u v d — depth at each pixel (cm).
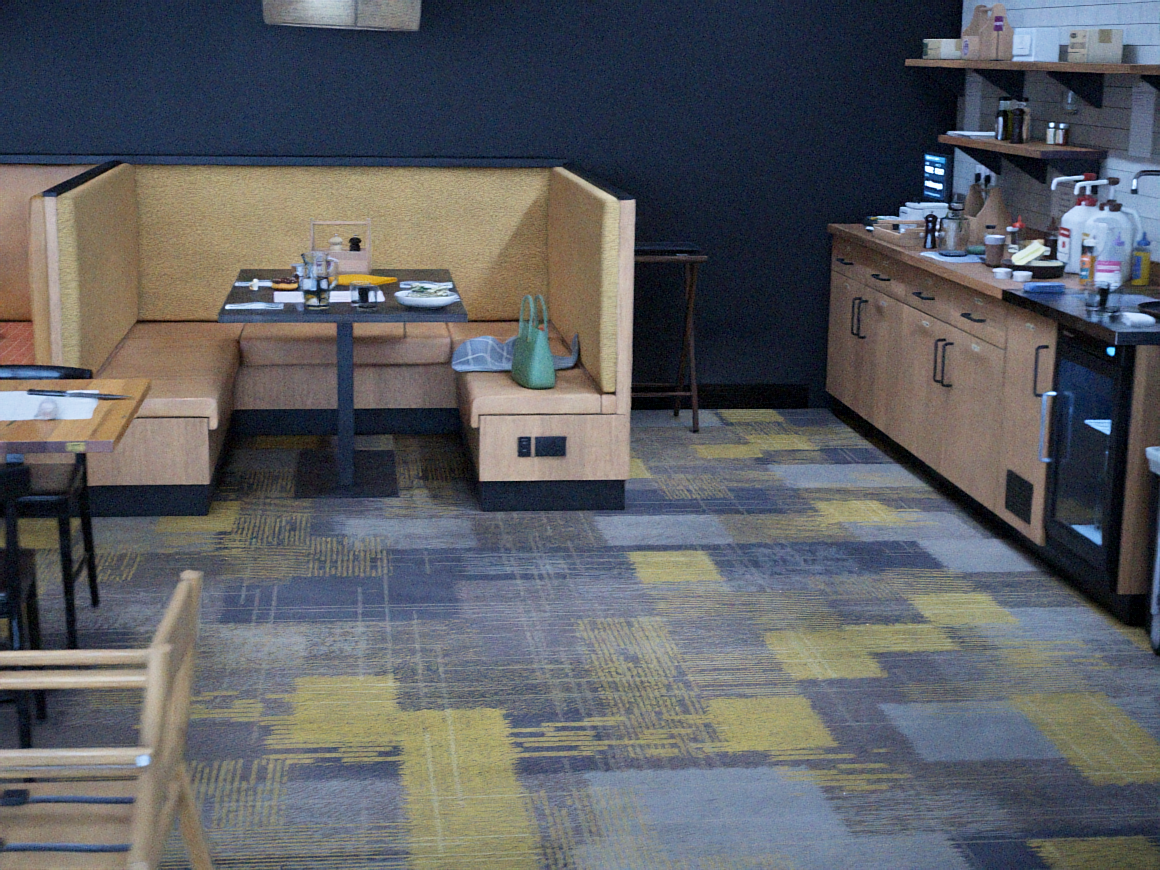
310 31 837.1
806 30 862.2
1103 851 402.3
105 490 671.5
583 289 726.7
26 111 830.4
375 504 697.9
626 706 487.0
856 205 881.9
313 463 761.3
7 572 420.6
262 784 432.1
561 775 440.1
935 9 866.9
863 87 870.7
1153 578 530.1
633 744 460.4
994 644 542.7
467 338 812.9
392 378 818.3
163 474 671.5
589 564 620.8
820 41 864.0
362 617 559.6
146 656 284.6
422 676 507.9
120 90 833.1
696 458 784.9
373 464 761.1
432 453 787.0
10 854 257.7
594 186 727.8
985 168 828.1
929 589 597.6
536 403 681.3
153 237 836.8
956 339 694.9
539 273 860.4
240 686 497.9
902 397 764.2
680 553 636.1
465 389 714.7
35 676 280.2
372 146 850.7
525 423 682.8
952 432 700.6
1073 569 604.1
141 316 844.6
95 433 457.5
